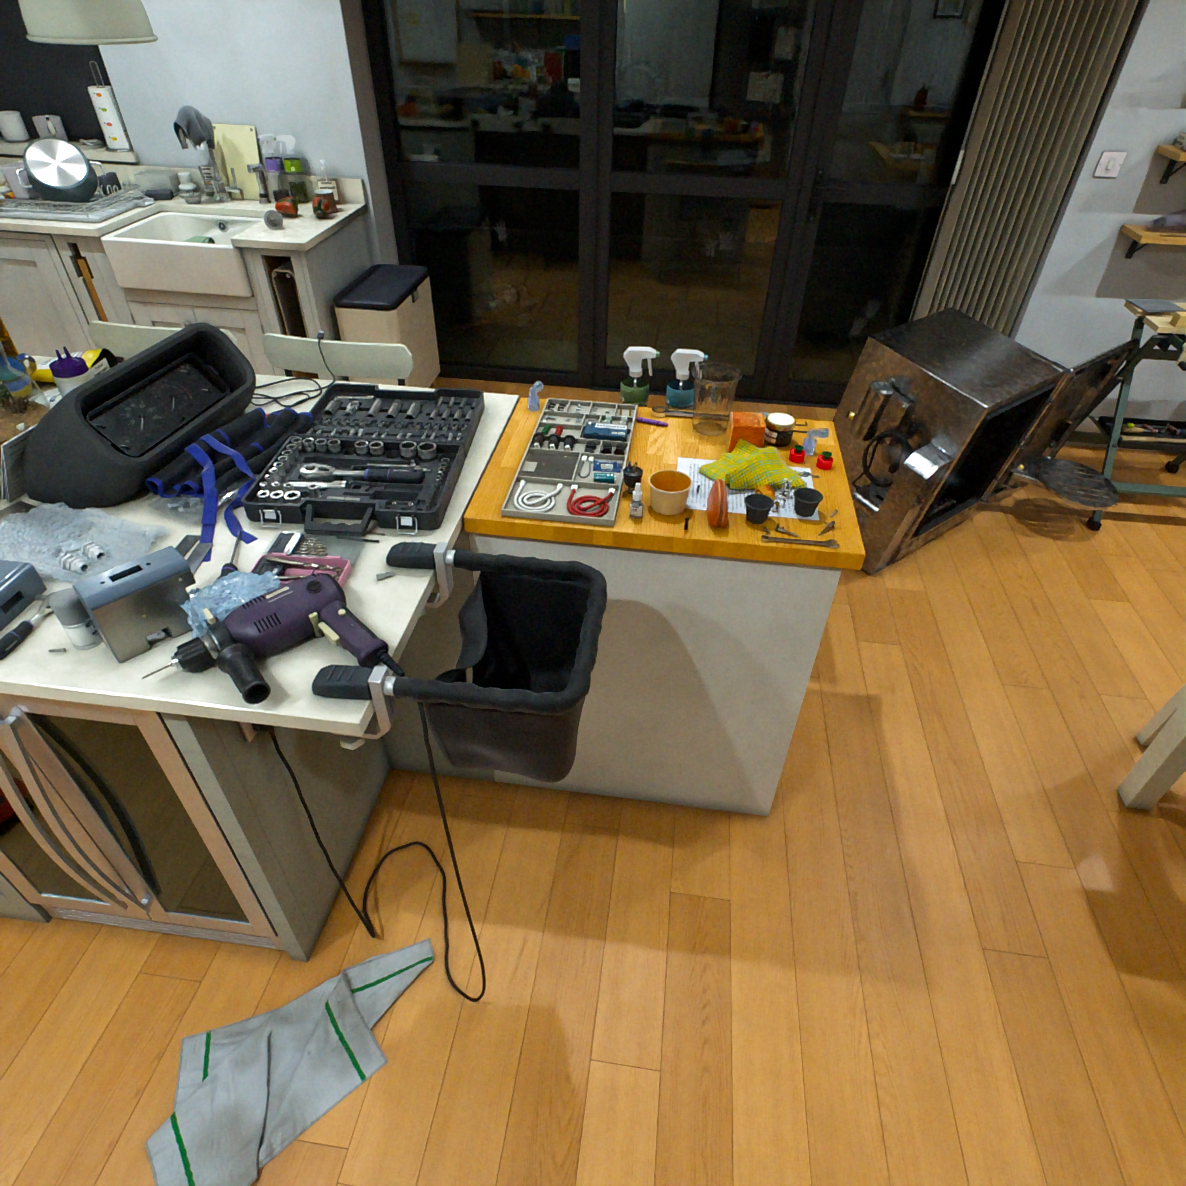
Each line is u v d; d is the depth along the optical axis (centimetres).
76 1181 140.6
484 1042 159.2
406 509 146.6
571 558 155.4
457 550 134.1
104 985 166.9
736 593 155.4
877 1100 152.6
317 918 174.0
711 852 194.5
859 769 215.8
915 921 181.5
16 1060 155.6
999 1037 162.2
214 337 169.0
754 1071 156.1
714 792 199.5
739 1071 156.0
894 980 170.7
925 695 238.7
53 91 347.1
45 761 130.5
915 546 294.3
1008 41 281.2
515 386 410.7
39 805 130.8
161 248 302.0
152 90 327.1
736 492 158.8
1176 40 272.1
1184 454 341.5
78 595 110.8
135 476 144.9
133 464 143.1
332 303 325.4
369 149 335.7
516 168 346.4
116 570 113.8
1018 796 209.9
